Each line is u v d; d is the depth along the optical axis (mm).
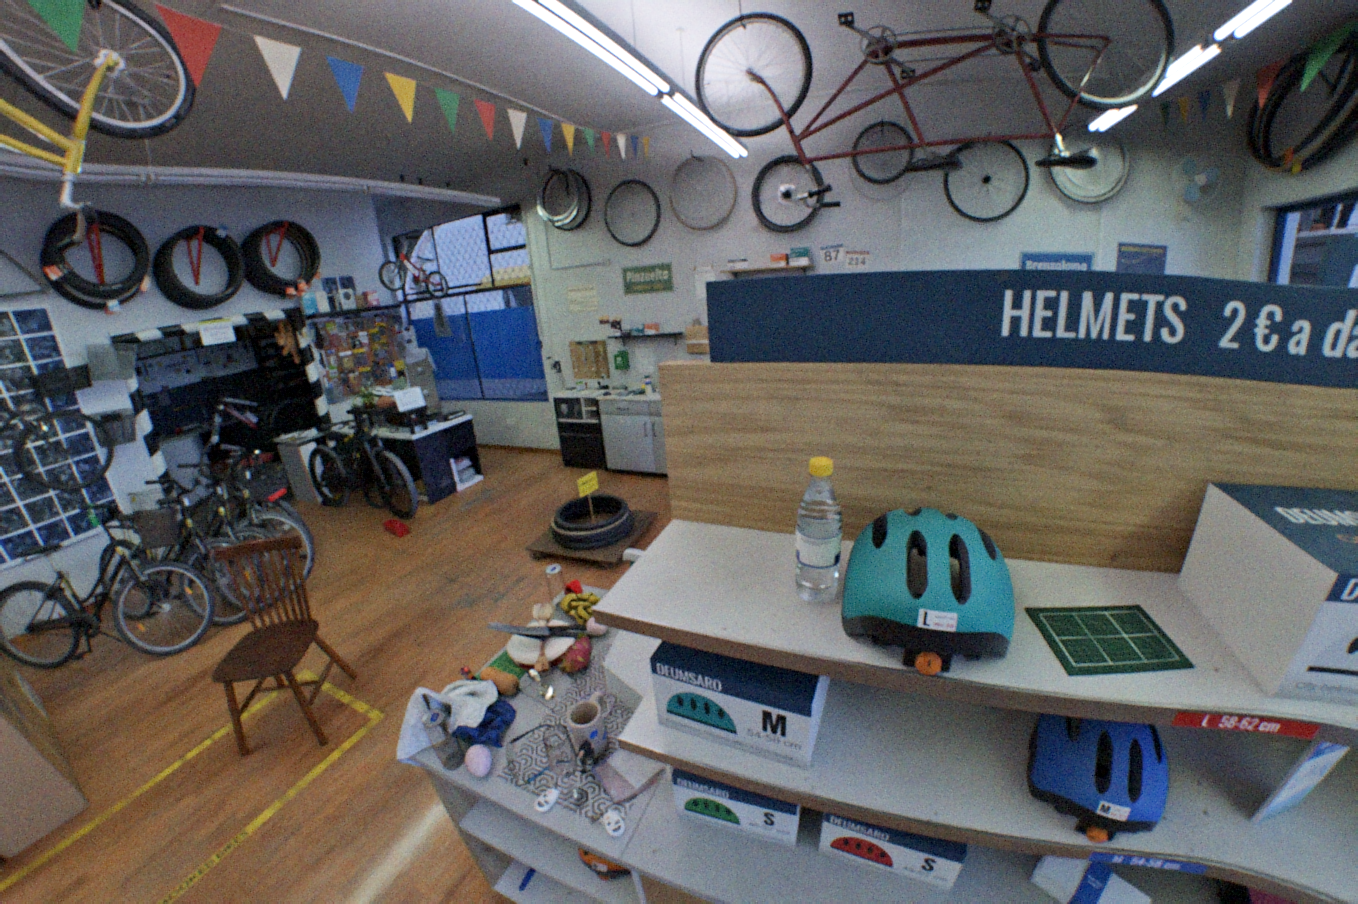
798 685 683
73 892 1253
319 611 3049
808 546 641
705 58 2252
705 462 884
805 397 770
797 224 3971
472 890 1423
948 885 687
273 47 1178
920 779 663
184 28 945
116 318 3079
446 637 2770
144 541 2466
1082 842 516
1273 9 1159
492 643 2706
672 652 772
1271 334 473
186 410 5906
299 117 2795
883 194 3701
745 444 840
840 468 787
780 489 844
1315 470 484
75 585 2885
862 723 777
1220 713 385
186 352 5860
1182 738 615
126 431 3236
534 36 2394
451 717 1092
